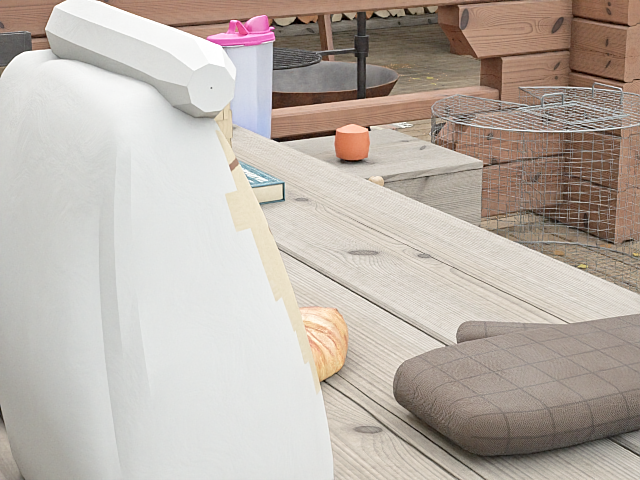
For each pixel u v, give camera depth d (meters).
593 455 0.841
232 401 0.655
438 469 0.824
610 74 3.847
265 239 0.673
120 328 0.635
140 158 0.625
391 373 0.973
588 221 3.912
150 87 0.649
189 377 0.644
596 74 3.906
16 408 0.733
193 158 0.637
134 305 0.633
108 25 0.699
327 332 0.967
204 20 3.390
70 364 0.647
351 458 0.840
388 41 8.004
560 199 4.128
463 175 3.198
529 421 0.821
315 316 0.974
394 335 1.048
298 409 0.676
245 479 0.663
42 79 0.708
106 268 0.634
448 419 0.834
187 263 0.640
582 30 3.929
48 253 0.664
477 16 3.798
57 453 0.681
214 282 0.647
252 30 3.159
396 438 0.867
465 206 3.225
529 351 0.913
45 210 0.670
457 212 3.218
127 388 0.639
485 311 1.099
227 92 0.628
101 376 0.644
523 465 0.828
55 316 0.653
